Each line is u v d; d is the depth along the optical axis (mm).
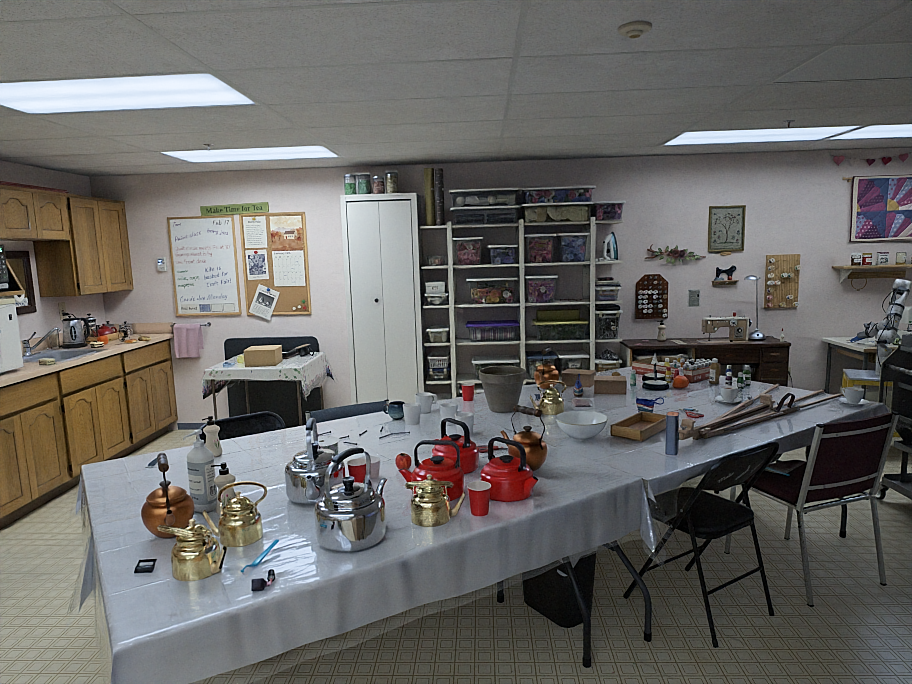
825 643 2492
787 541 3348
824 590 2869
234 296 5651
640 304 5504
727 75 2822
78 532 3716
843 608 2724
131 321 5745
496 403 3262
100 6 1845
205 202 5548
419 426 3077
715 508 2669
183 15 1935
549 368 3749
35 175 4882
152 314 5726
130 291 5702
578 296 5534
